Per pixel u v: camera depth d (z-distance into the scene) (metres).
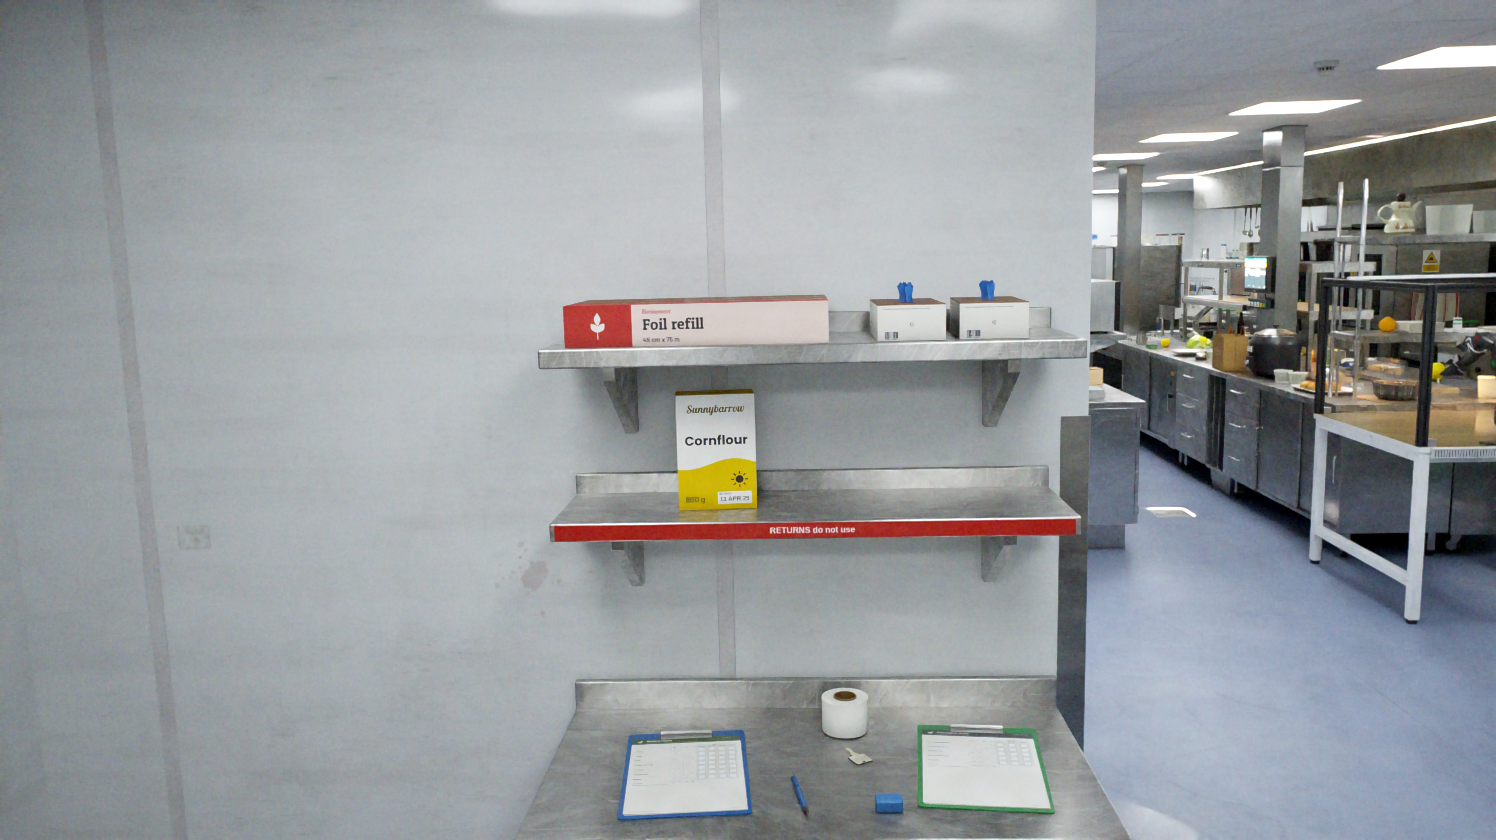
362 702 2.415
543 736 2.409
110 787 2.469
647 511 2.131
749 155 2.212
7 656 2.361
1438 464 6.379
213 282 2.295
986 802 1.916
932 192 2.208
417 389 2.309
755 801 1.948
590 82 2.205
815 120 2.197
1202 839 3.493
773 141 2.206
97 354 2.328
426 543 2.357
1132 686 4.707
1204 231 17.510
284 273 2.286
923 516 2.037
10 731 2.366
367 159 2.245
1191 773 3.927
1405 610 5.401
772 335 1.978
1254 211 15.595
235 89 2.236
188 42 2.227
